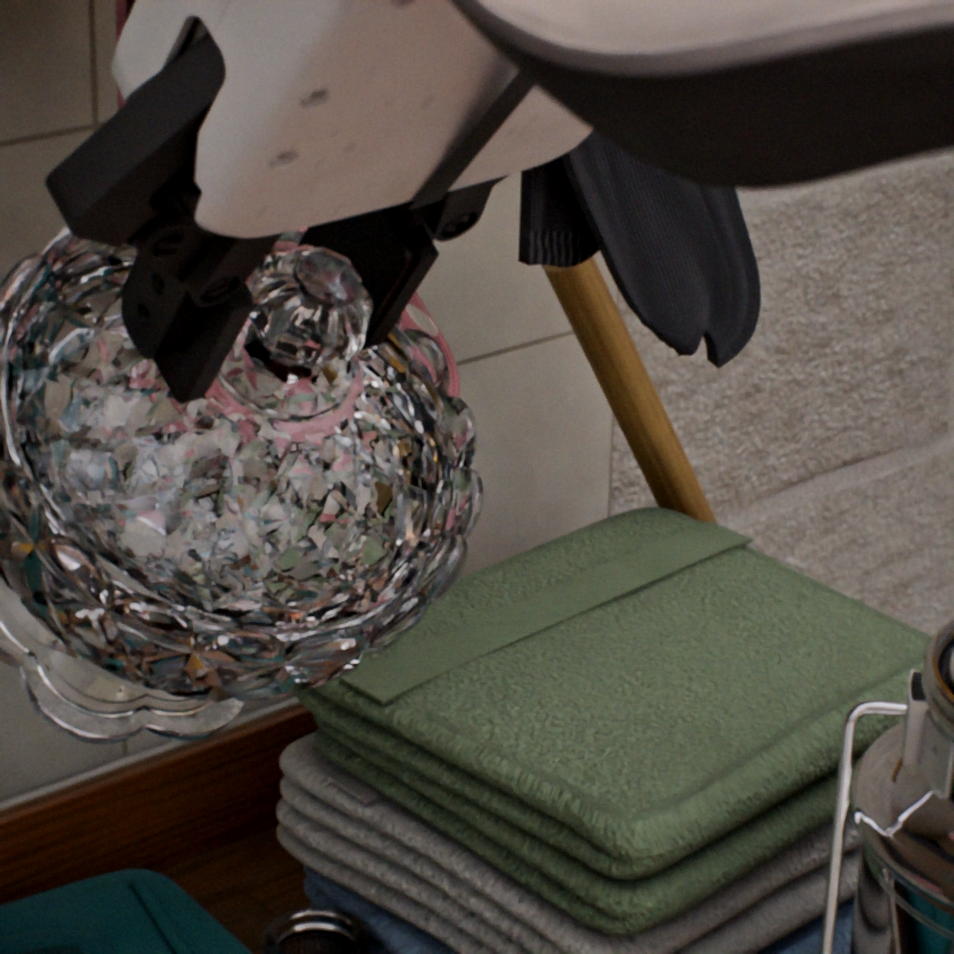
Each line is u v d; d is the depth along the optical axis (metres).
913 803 0.822
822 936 0.835
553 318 1.185
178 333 0.508
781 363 1.329
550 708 0.957
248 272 0.486
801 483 1.382
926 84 0.212
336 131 0.432
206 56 0.434
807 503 1.389
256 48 0.416
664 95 0.232
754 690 0.973
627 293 0.837
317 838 1.017
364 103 0.427
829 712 0.963
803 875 0.988
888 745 0.871
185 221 0.467
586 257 0.842
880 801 0.833
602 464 1.243
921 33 0.207
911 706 0.820
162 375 0.526
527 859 0.917
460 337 1.148
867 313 1.366
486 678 0.979
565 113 0.476
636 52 0.230
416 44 0.416
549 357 1.192
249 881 1.113
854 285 1.350
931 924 0.799
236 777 1.131
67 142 0.969
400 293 0.531
